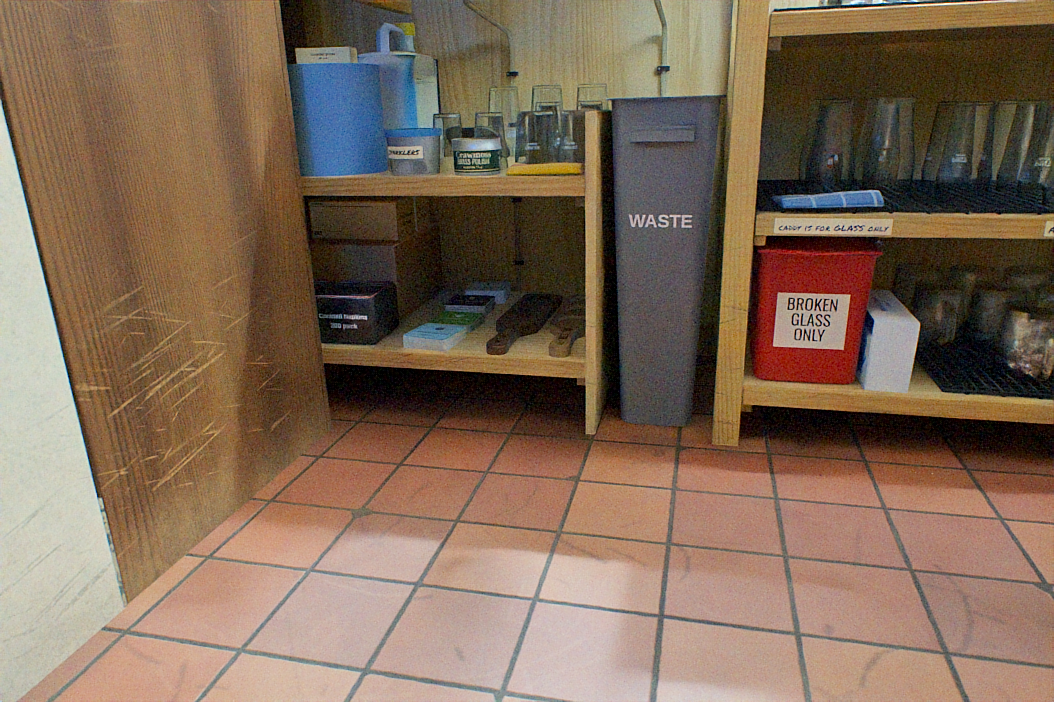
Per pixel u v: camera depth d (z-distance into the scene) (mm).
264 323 1151
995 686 742
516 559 971
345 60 1314
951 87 1460
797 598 881
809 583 907
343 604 891
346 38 1706
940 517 1042
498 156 1261
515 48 1627
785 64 1515
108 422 855
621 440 1305
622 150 1197
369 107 1319
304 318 1267
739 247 1164
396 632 841
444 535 1029
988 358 1325
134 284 884
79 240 803
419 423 1398
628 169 1205
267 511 1103
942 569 928
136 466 902
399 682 768
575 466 1216
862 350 1238
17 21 719
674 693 744
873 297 1306
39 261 756
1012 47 1416
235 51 1048
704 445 1278
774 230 1146
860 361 1246
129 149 866
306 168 1316
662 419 1350
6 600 739
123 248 864
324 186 1297
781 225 1141
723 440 1273
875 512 1059
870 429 1323
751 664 780
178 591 924
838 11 1033
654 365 1316
